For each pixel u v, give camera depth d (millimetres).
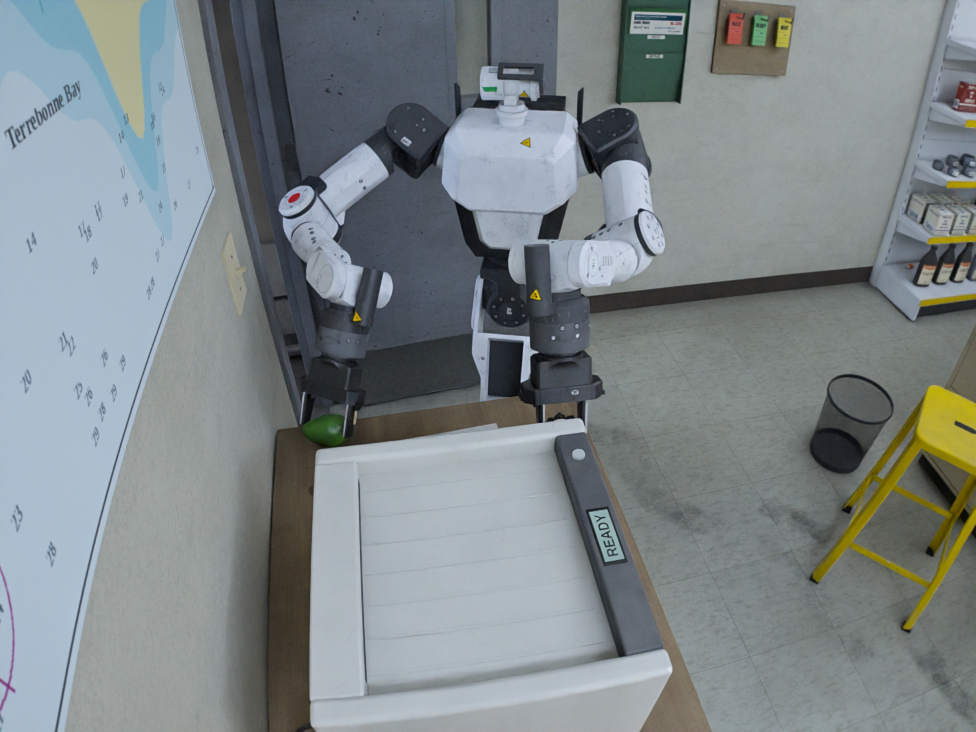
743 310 2971
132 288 550
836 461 2202
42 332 377
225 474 795
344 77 1721
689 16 2111
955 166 2602
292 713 748
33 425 352
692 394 2523
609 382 2593
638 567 915
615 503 1010
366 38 1666
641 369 2651
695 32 2197
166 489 582
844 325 2866
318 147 1832
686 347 2758
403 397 2554
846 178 2731
